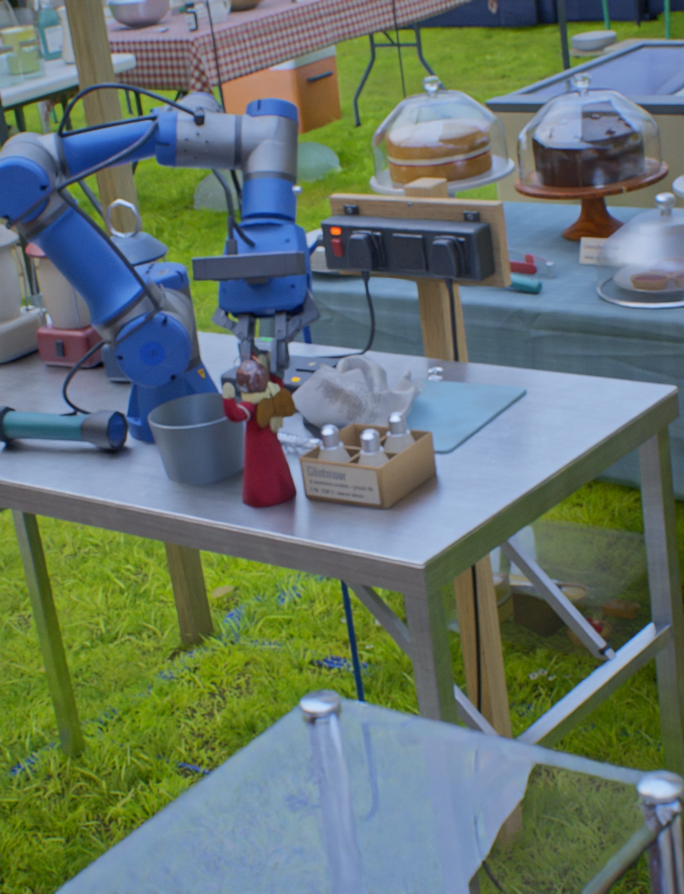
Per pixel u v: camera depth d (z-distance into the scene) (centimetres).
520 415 223.4
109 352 255.1
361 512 201.8
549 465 207.2
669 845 112.2
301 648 356.7
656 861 113.0
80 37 325.3
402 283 323.9
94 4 324.2
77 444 235.2
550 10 1030.3
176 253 666.6
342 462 202.8
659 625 234.0
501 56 967.4
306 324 207.2
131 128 219.5
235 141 209.0
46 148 218.9
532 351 303.4
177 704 342.9
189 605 363.1
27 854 304.4
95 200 656.2
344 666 349.4
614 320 291.3
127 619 377.9
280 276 202.0
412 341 318.5
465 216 244.0
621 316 290.5
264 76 848.2
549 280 313.4
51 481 223.9
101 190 336.1
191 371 231.5
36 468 228.9
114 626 381.2
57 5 898.3
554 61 924.4
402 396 221.0
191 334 221.1
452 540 191.5
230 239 203.8
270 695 340.8
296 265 200.6
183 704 343.7
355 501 203.6
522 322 302.8
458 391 233.3
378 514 200.6
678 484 291.5
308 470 205.8
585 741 310.4
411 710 328.7
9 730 341.7
